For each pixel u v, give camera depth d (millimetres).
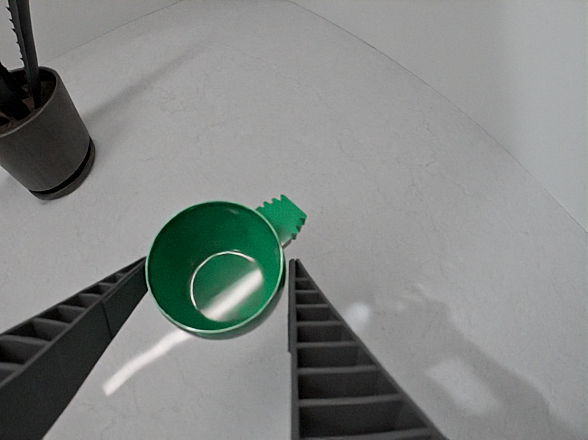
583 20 308
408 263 381
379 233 396
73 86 480
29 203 367
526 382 316
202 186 404
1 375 64
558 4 314
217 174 414
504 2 350
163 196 392
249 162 427
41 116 273
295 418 59
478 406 302
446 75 510
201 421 279
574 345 342
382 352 329
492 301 366
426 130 493
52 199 369
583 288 386
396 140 473
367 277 368
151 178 403
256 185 412
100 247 352
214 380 301
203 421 279
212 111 466
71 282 327
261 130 455
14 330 79
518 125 451
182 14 608
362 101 507
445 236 403
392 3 489
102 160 410
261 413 290
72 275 331
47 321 86
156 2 598
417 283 370
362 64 559
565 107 369
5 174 384
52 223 358
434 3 429
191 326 157
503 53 396
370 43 593
